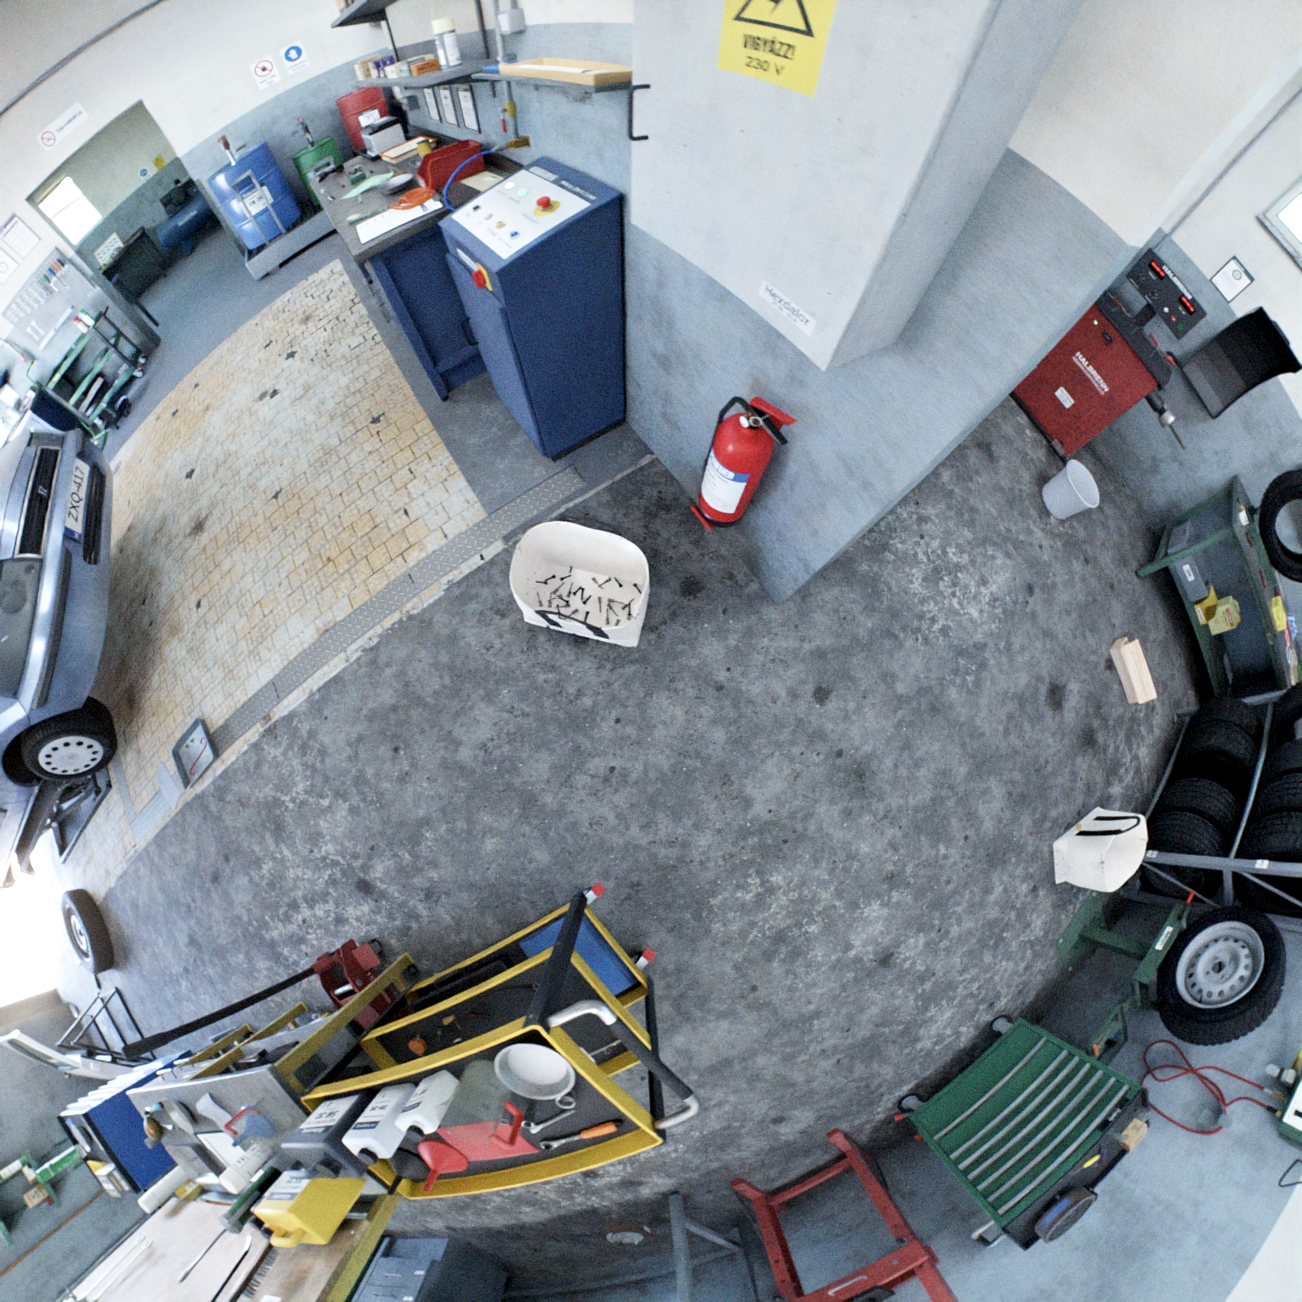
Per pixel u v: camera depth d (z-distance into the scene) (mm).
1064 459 1839
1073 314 311
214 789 1416
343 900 1359
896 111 186
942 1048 1230
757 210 427
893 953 1354
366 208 1025
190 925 1248
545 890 1406
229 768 1441
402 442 1763
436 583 1628
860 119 221
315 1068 761
